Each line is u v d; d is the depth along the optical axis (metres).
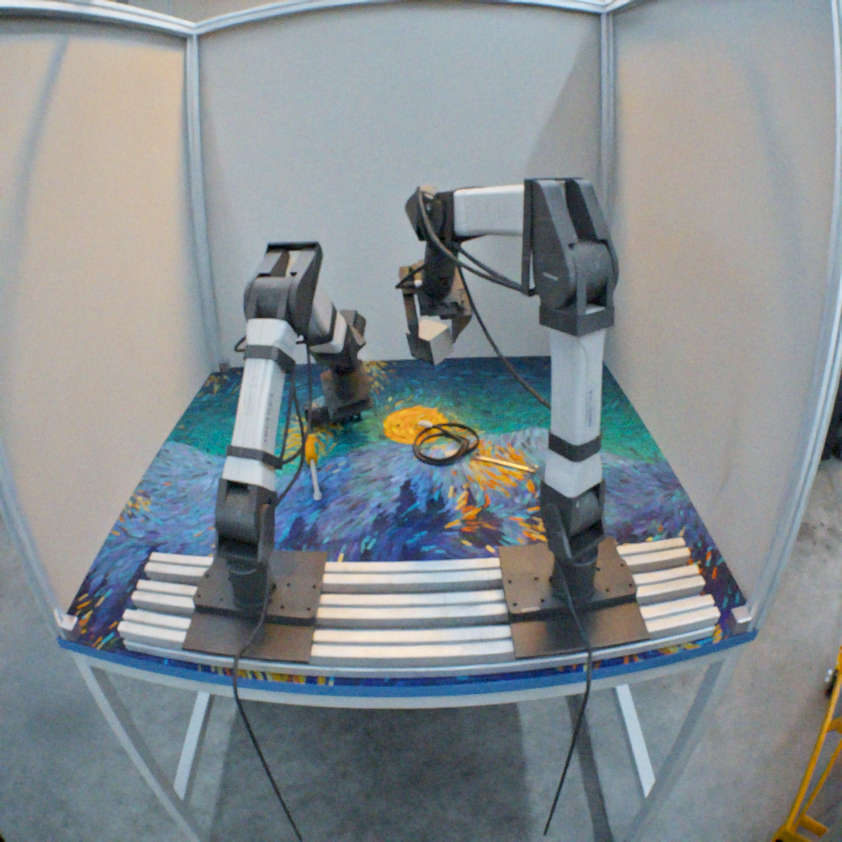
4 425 0.560
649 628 0.658
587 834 1.067
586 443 0.627
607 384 1.375
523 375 1.424
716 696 0.743
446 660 0.652
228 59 1.169
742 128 0.672
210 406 1.305
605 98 1.227
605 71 1.198
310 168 1.305
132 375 1.001
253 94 1.215
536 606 0.690
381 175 1.324
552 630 0.666
